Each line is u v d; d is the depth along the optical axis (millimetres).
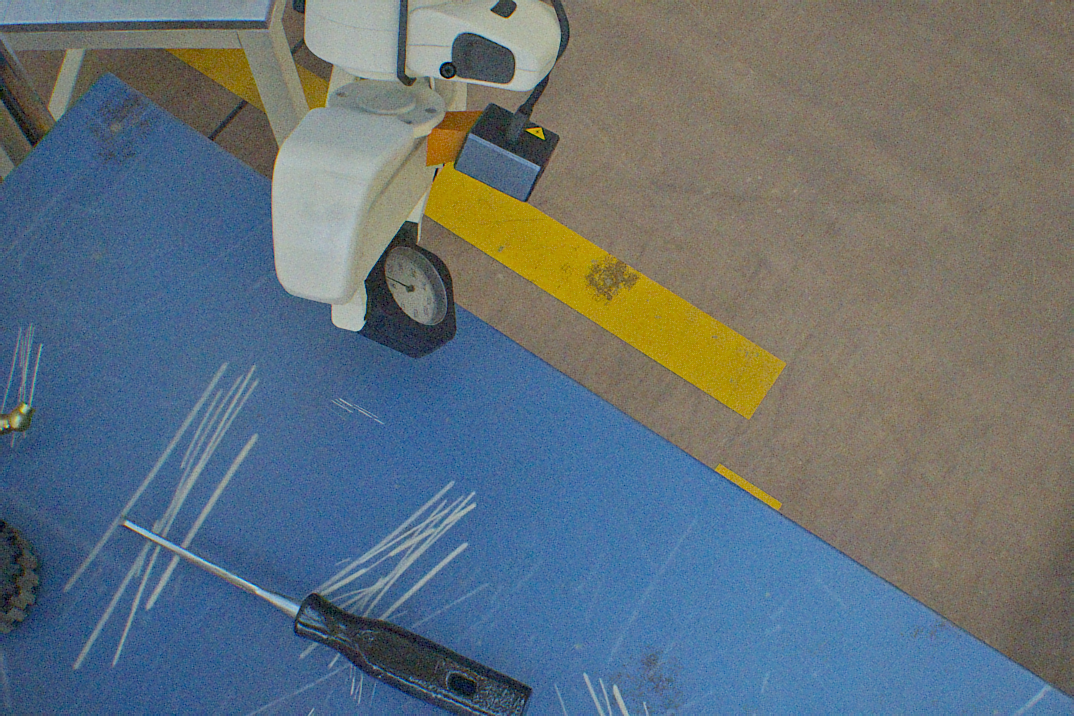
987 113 1534
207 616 670
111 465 703
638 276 1417
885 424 1358
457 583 686
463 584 686
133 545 684
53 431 710
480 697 633
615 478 715
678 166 1479
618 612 684
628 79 1528
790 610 688
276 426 718
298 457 711
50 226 767
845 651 679
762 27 1571
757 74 1539
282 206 564
